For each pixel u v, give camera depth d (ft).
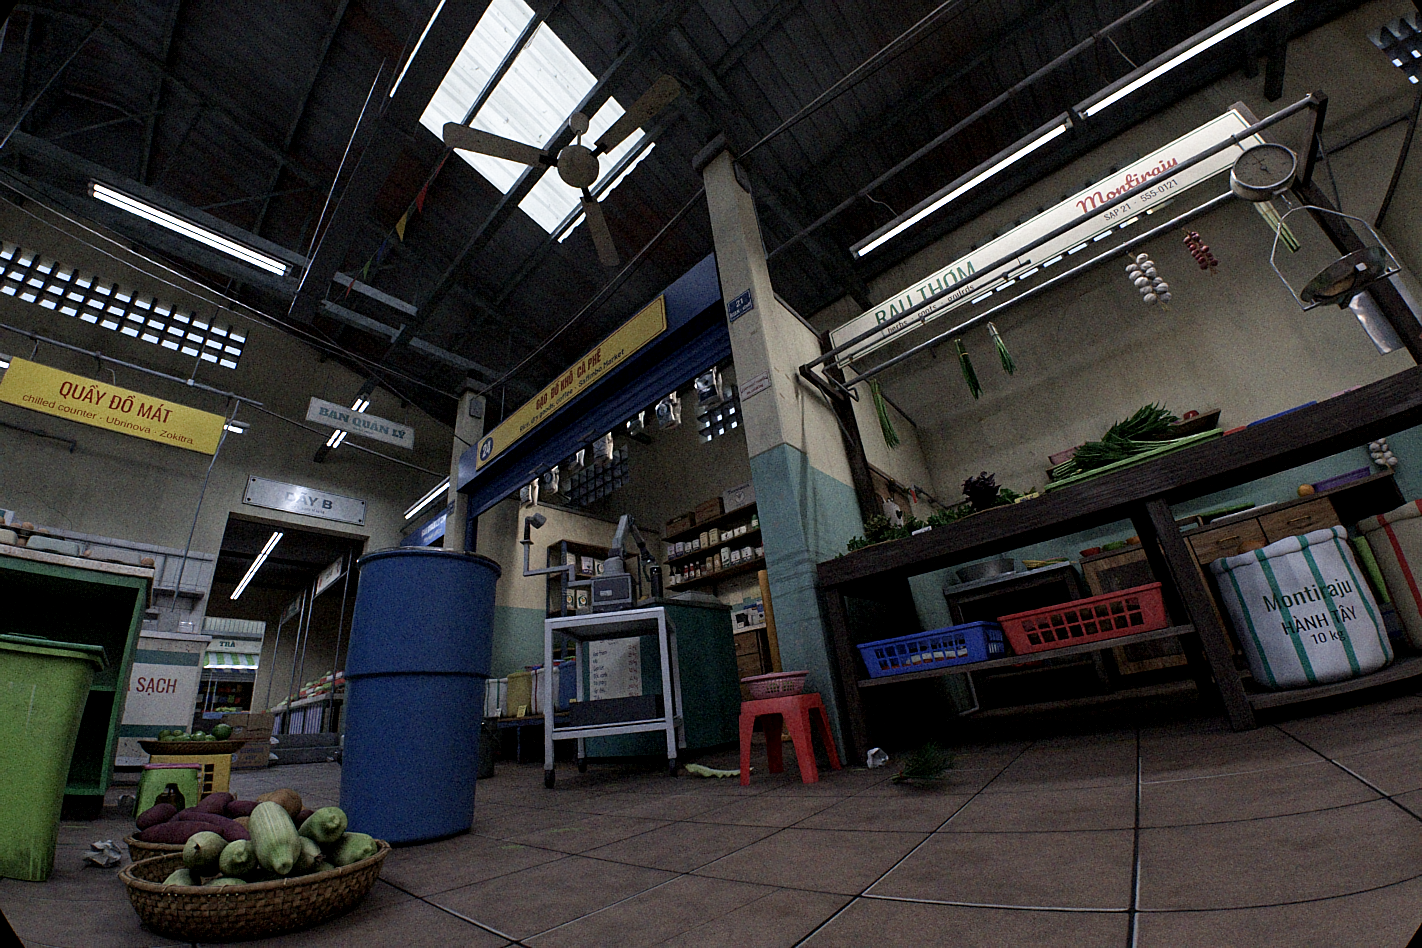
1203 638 3.804
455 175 14.893
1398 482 7.775
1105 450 4.891
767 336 8.018
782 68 12.288
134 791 7.083
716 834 3.271
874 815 3.232
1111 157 12.602
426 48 5.618
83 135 13.596
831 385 10.111
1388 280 4.858
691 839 3.210
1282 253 9.719
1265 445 3.750
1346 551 3.542
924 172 14.202
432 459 23.716
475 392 16.254
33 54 10.307
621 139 8.473
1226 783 2.397
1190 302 10.802
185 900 1.674
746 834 3.184
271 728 14.066
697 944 1.703
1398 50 8.395
